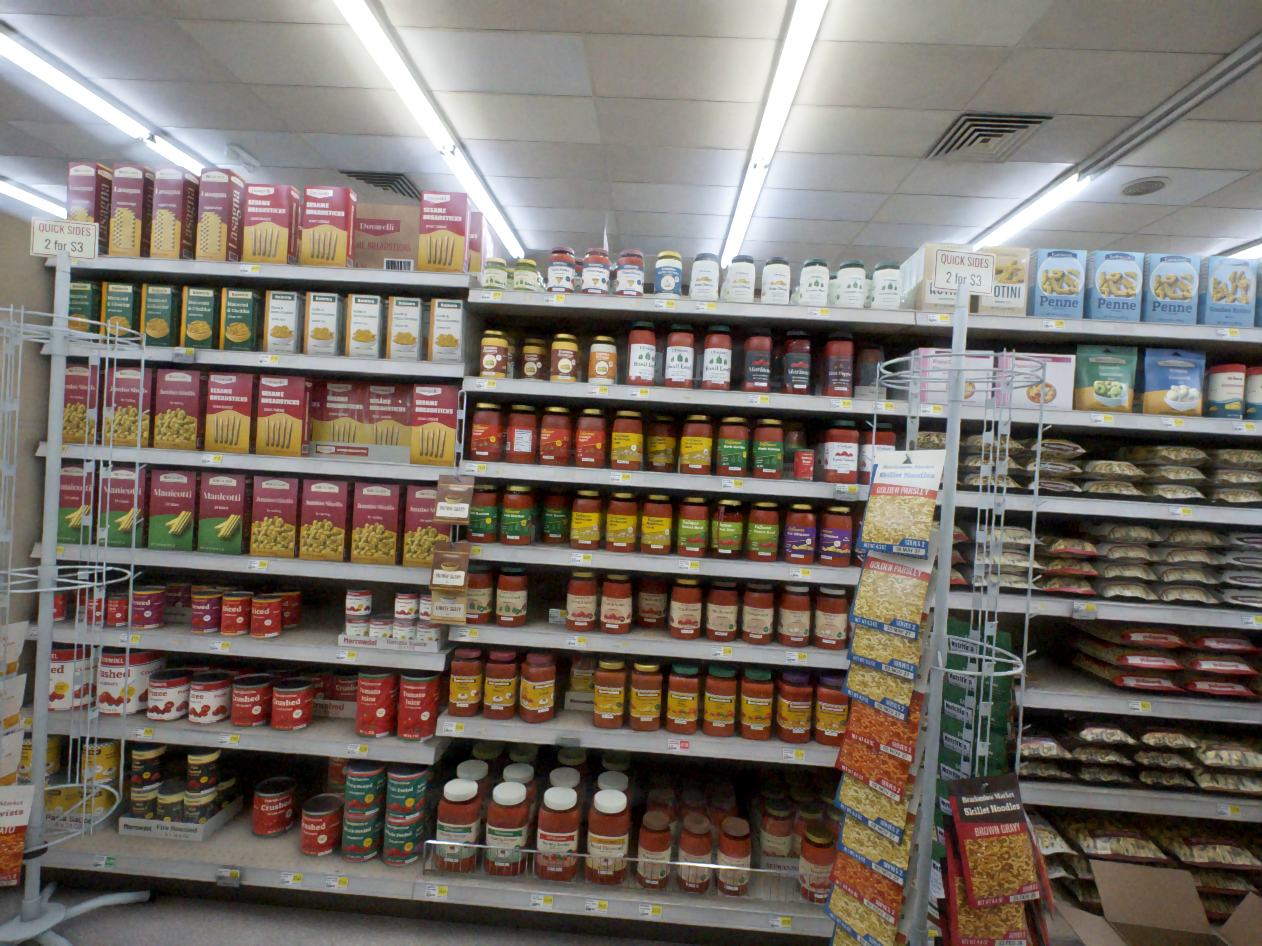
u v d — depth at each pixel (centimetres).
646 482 168.7
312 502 174.7
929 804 129.1
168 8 354.3
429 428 173.6
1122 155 429.8
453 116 449.0
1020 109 399.8
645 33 350.9
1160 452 167.4
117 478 177.0
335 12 349.1
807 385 170.4
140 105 460.0
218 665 187.7
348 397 182.4
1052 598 166.2
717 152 477.0
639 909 153.8
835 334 170.3
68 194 177.3
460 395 174.9
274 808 170.6
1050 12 317.2
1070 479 180.1
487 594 174.9
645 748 163.2
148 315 176.4
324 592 215.2
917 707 113.0
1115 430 175.8
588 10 335.7
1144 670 169.9
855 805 119.3
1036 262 167.0
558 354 171.7
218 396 175.9
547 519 182.5
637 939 161.2
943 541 128.8
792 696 163.8
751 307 167.5
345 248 174.1
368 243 187.2
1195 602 168.0
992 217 561.6
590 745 163.4
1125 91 375.4
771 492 166.9
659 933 160.8
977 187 506.9
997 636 135.8
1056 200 501.2
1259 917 139.4
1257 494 166.6
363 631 173.9
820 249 666.3
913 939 130.0
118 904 158.5
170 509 176.9
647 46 361.4
